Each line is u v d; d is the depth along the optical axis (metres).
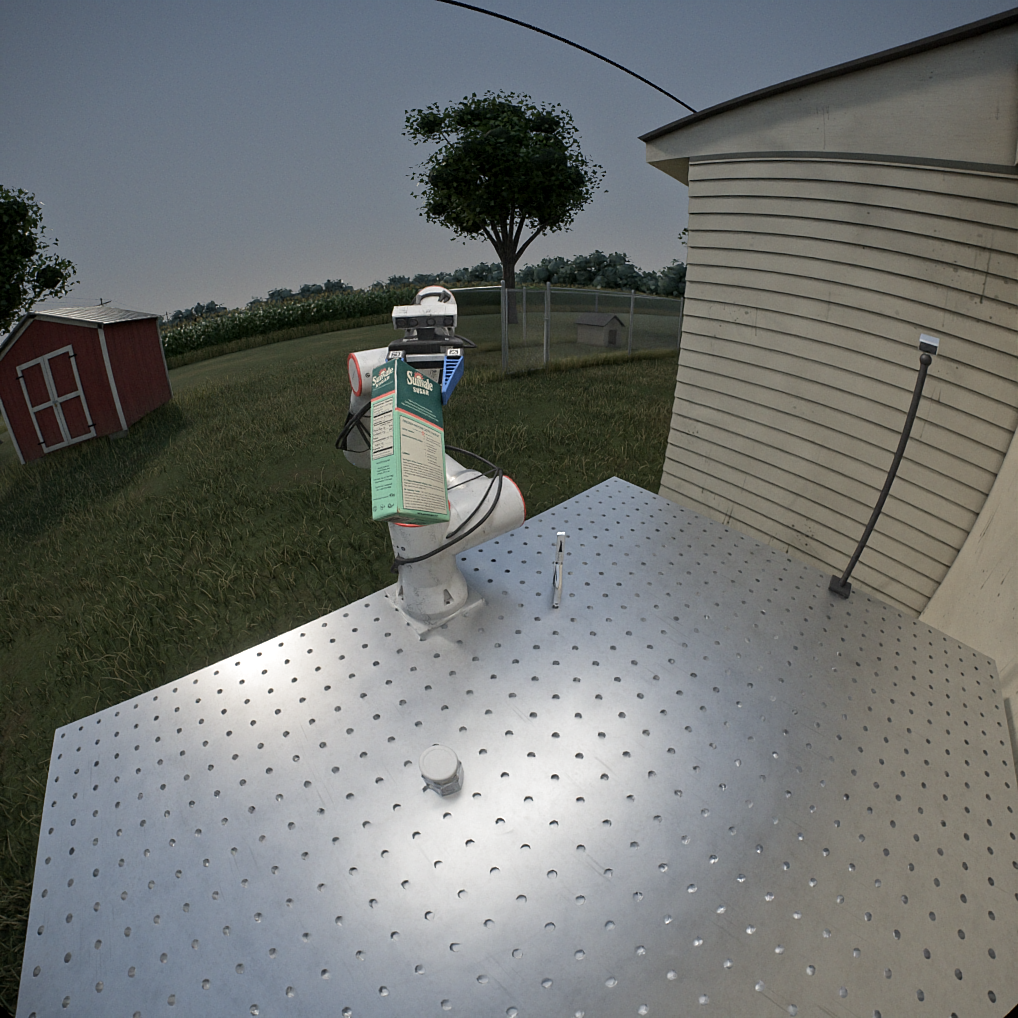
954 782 0.246
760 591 0.743
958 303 0.767
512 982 0.193
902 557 1.257
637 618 0.710
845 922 0.167
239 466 3.248
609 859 0.326
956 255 0.698
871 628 0.585
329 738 0.476
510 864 0.329
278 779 0.399
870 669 0.498
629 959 0.206
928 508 1.110
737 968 0.167
